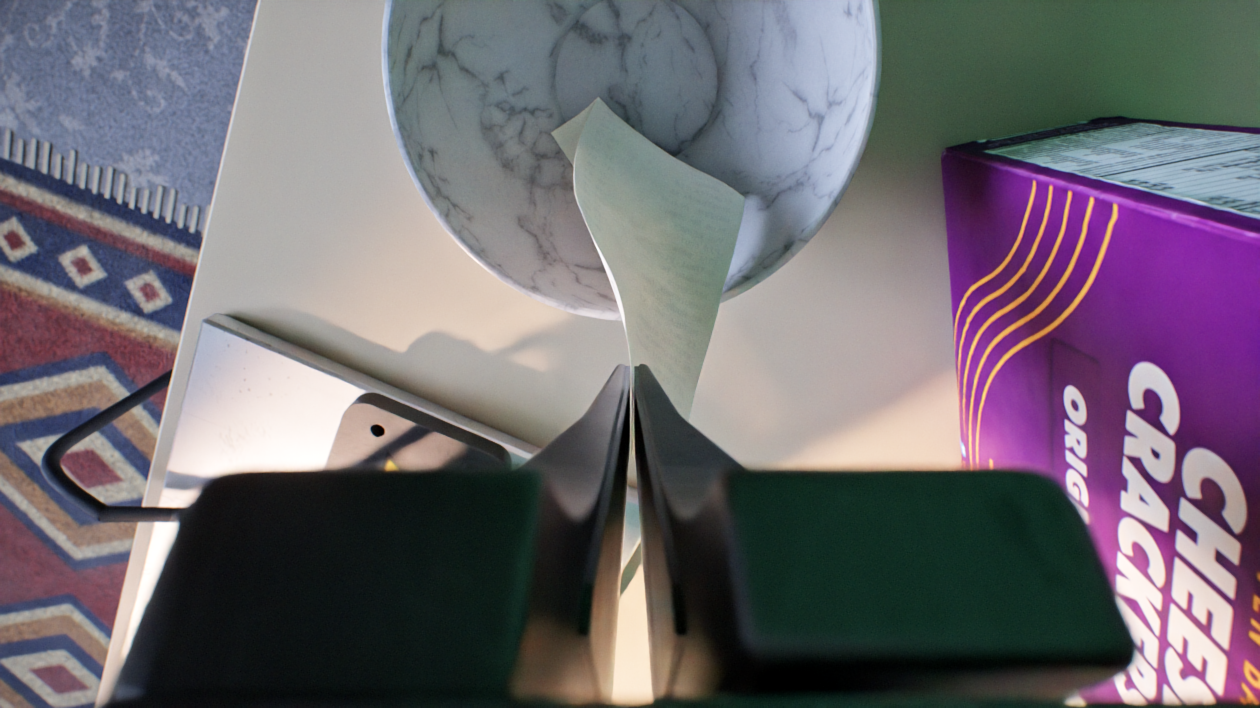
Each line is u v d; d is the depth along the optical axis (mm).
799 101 213
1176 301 134
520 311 274
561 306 204
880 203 253
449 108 210
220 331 271
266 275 272
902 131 243
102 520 289
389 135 250
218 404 283
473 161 217
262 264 271
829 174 196
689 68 235
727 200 217
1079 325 169
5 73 935
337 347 283
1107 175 166
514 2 214
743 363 279
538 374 284
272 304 277
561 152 239
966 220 226
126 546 1225
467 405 291
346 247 267
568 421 292
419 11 188
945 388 280
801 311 270
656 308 190
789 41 210
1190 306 130
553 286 210
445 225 196
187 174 977
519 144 231
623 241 193
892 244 258
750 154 228
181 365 289
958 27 230
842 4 185
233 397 281
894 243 258
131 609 340
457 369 285
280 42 240
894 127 243
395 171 255
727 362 279
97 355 1084
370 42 239
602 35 232
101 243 1015
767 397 284
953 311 252
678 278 201
